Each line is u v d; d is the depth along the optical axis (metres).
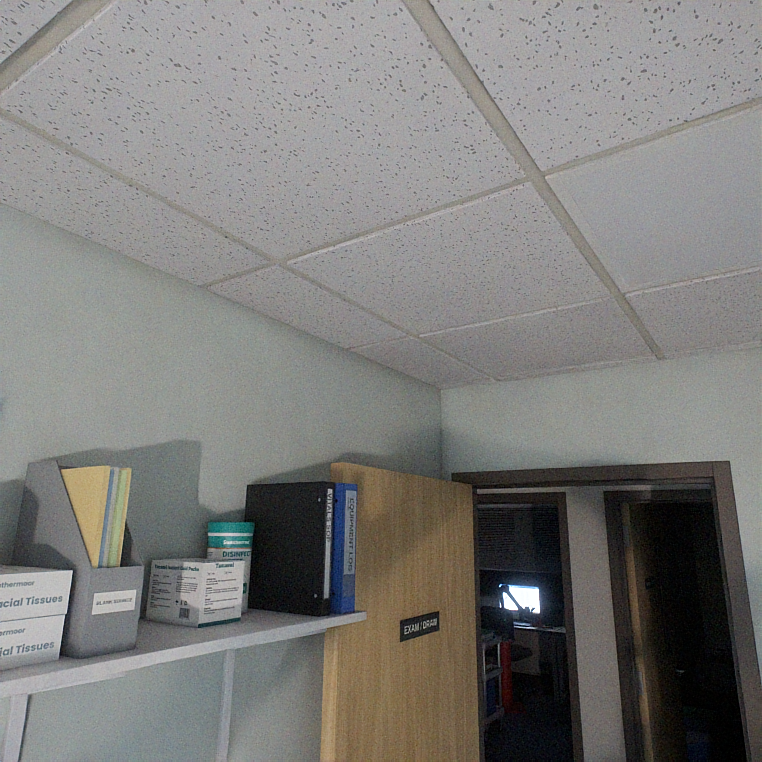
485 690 5.294
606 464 2.090
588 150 0.927
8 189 1.059
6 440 1.071
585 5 0.675
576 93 0.808
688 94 0.809
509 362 2.093
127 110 0.852
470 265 1.330
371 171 0.986
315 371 1.835
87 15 0.706
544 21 0.696
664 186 1.026
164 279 1.402
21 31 0.723
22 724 1.029
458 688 2.030
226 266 1.353
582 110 0.840
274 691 1.533
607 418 2.121
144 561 1.269
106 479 0.928
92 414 1.212
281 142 0.915
